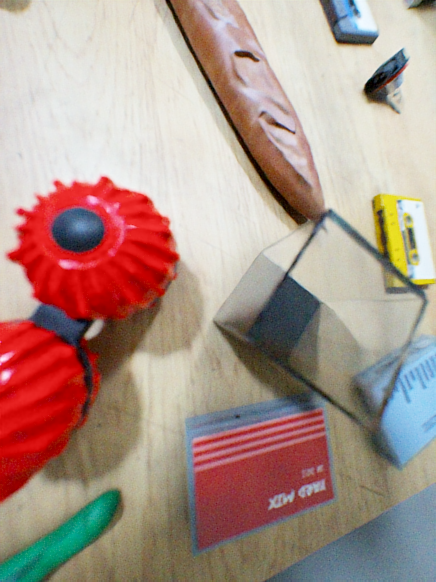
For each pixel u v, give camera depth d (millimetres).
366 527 179
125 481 121
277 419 130
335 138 199
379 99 222
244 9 193
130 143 149
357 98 214
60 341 88
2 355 70
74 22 151
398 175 213
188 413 134
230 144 169
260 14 197
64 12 150
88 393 92
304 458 130
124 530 117
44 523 109
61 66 144
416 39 254
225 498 116
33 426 68
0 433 61
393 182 210
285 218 172
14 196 127
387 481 162
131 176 146
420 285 199
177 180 154
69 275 70
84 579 110
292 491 126
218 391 140
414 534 169
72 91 144
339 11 207
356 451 159
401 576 148
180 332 139
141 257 79
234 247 158
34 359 75
